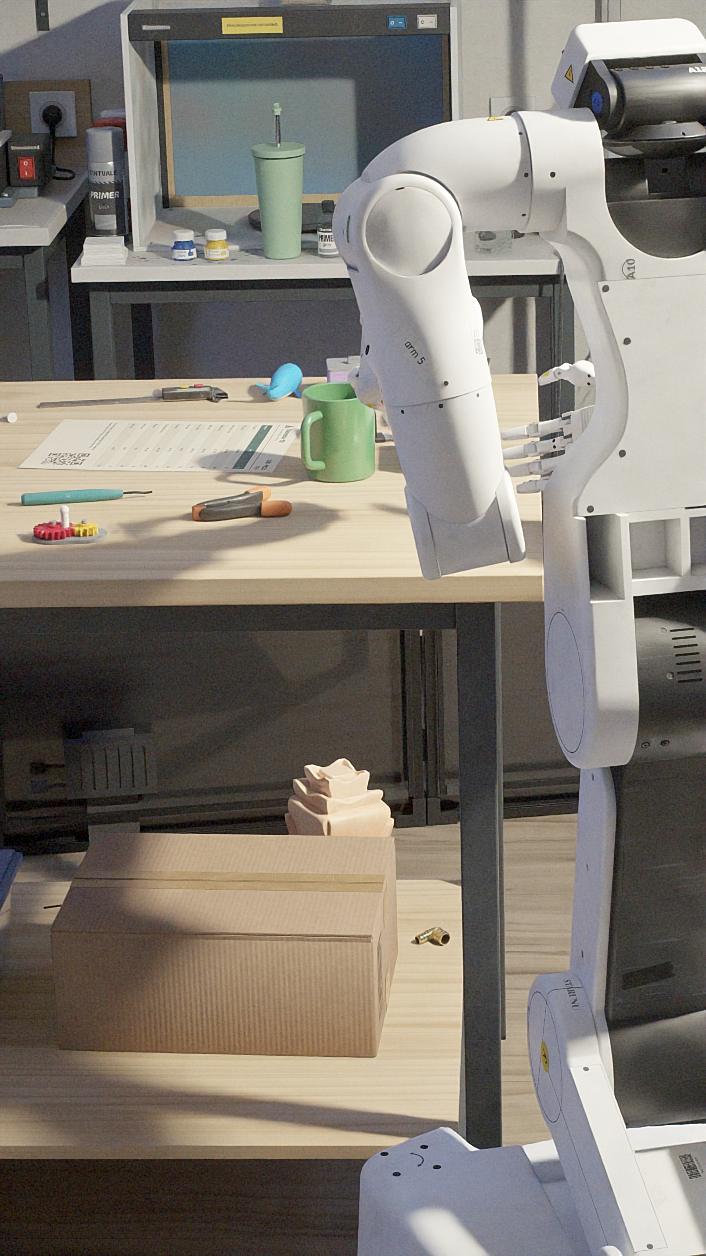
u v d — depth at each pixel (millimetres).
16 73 5254
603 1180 2549
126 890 3405
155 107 5066
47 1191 3488
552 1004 2683
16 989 3520
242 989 3313
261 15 4703
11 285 5391
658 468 2442
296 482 3178
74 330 5337
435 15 4686
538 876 4316
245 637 4389
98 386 3603
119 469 3245
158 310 5393
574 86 2422
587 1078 2635
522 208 2381
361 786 3619
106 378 4853
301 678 4423
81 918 3335
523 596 2859
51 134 5239
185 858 3488
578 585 2443
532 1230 2666
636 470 2439
